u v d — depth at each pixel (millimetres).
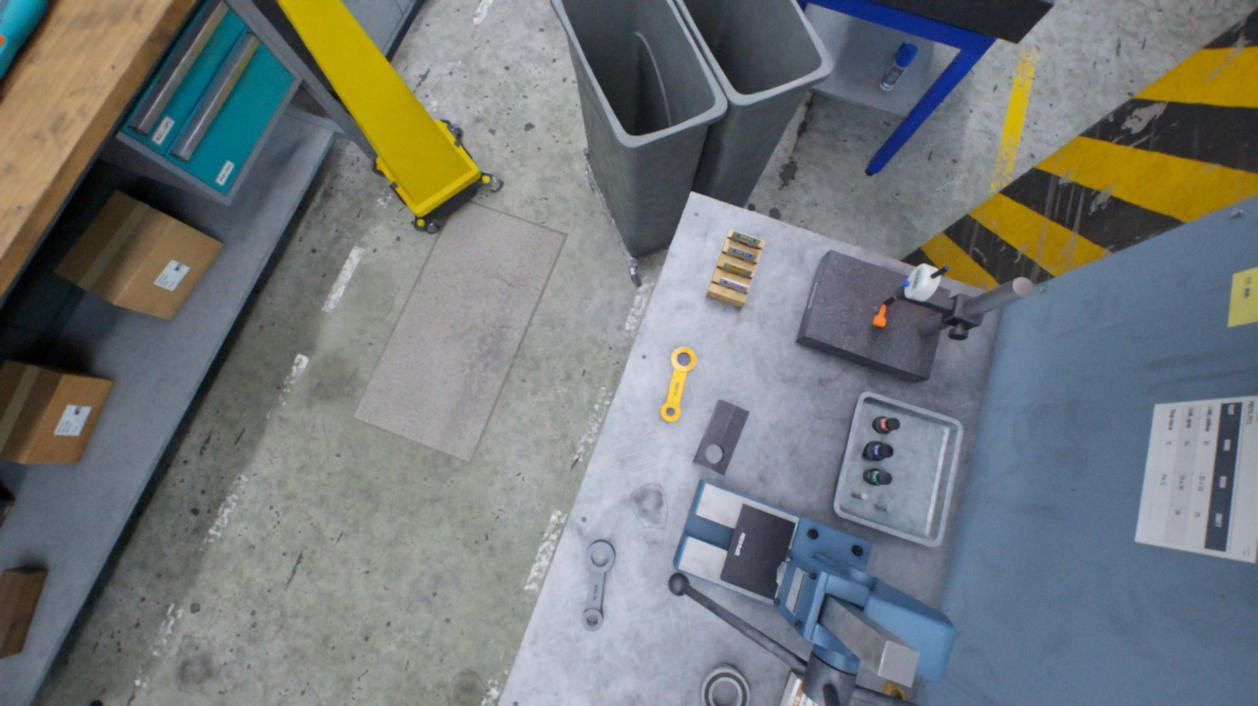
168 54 1161
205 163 1331
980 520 852
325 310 1884
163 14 1093
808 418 948
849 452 906
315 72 1892
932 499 913
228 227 1761
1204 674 480
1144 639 543
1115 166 917
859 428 940
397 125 1498
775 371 967
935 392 959
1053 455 751
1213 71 779
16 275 1033
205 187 1354
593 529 906
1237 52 748
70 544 1538
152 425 1615
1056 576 675
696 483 923
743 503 852
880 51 1754
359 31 1226
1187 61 835
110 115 1065
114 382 1642
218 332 1681
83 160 1047
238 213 1772
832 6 1393
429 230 1888
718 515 852
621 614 876
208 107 1265
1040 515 736
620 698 849
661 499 917
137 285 1534
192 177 1311
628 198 1344
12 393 1477
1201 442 556
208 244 1690
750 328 985
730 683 854
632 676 856
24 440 1448
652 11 1216
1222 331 575
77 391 1537
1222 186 702
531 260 1926
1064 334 813
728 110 1145
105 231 1543
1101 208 916
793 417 948
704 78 1094
